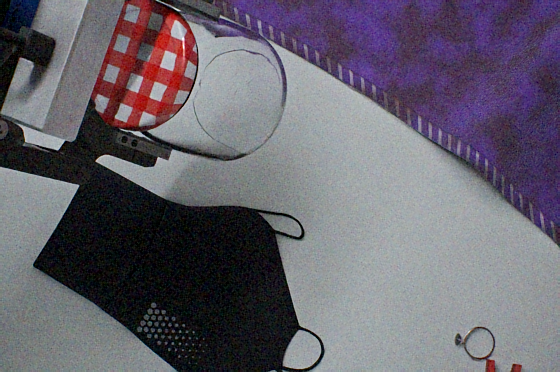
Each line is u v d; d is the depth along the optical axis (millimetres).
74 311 879
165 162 886
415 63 886
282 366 873
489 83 873
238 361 872
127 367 876
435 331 876
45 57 591
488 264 879
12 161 675
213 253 872
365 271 879
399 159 885
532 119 858
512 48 878
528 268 878
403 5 890
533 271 878
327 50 888
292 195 884
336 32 889
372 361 874
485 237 880
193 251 871
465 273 878
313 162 885
